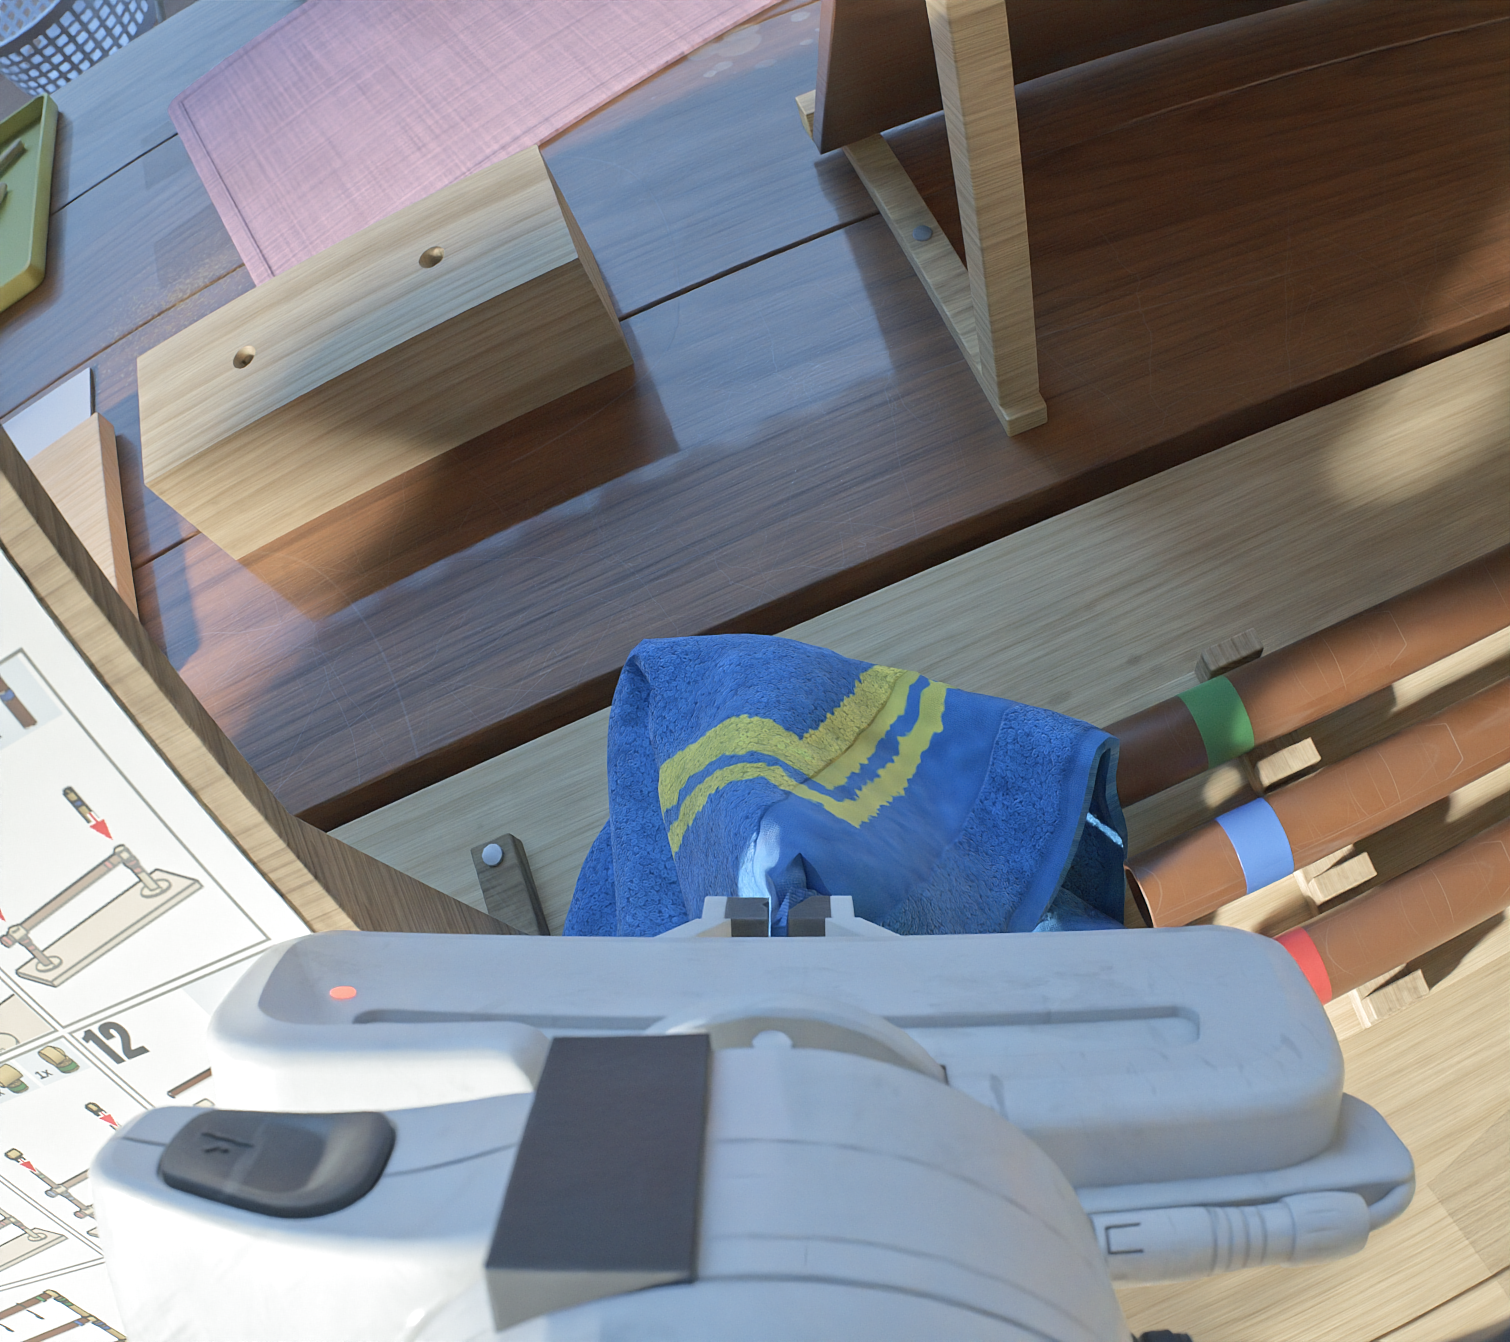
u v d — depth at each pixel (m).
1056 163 0.507
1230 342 0.464
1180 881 0.364
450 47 0.605
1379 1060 0.372
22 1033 0.262
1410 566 0.422
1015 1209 0.129
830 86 0.425
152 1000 0.264
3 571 0.196
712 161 0.541
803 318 0.502
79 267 0.619
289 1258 0.124
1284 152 0.490
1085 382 0.469
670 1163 0.120
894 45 0.404
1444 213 0.466
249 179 0.602
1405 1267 0.348
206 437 0.455
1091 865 0.396
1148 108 0.509
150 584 0.526
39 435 0.574
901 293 0.497
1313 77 0.502
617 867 0.412
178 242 0.603
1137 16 0.459
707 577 0.471
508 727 0.473
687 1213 0.112
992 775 0.386
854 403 0.484
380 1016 0.215
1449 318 0.450
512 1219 0.111
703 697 0.400
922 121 0.528
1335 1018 0.374
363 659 0.489
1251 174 0.489
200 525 0.490
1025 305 0.407
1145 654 0.431
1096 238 0.490
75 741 0.220
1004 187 0.352
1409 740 0.365
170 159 0.633
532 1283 0.104
